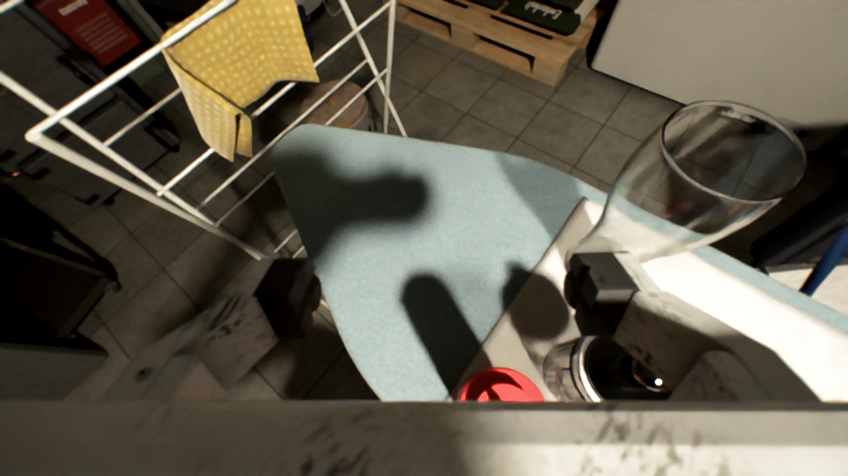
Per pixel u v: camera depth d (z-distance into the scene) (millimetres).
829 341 330
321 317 1282
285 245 1434
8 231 1502
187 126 1808
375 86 1809
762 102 1323
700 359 62
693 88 1441
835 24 1051
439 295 388
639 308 76
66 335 1228
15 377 1052
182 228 1521
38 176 1278
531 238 408
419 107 1712
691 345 68
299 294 87
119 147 1441
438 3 1843
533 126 1591
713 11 1210
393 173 469
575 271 90
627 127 1538
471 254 406
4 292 1358
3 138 1157
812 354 326
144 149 1522
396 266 408
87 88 1259
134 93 1972
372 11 2107
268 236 1461
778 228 750
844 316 341
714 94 1408
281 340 1258
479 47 1836
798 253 759
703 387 61
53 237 1567
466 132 1612
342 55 1950
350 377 1179
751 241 1257
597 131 1544
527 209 426
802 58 1156
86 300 1255
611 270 83
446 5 1828
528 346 353
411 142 491
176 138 1654
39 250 1141
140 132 1474
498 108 1660
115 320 1355
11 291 1356
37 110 1185
